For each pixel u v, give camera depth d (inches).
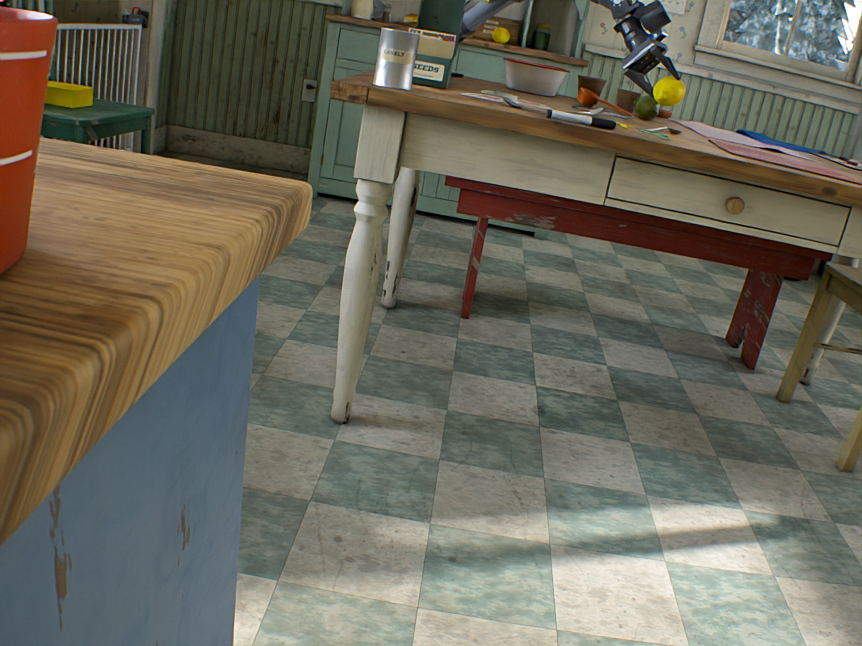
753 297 98.28
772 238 57.85
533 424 72.02
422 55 62.11
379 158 56.82
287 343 79.09
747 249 90.42
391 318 90.79
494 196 89.49
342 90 53.87
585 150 56.44
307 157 155.27
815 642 48.31
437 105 53.91
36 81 6.76
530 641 45.05
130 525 8.92
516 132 56.28
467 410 72.37
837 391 93.99
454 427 68.85
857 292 76.33
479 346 87.55
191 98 152.54
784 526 61.88
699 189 56.87
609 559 54.17
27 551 6.37
